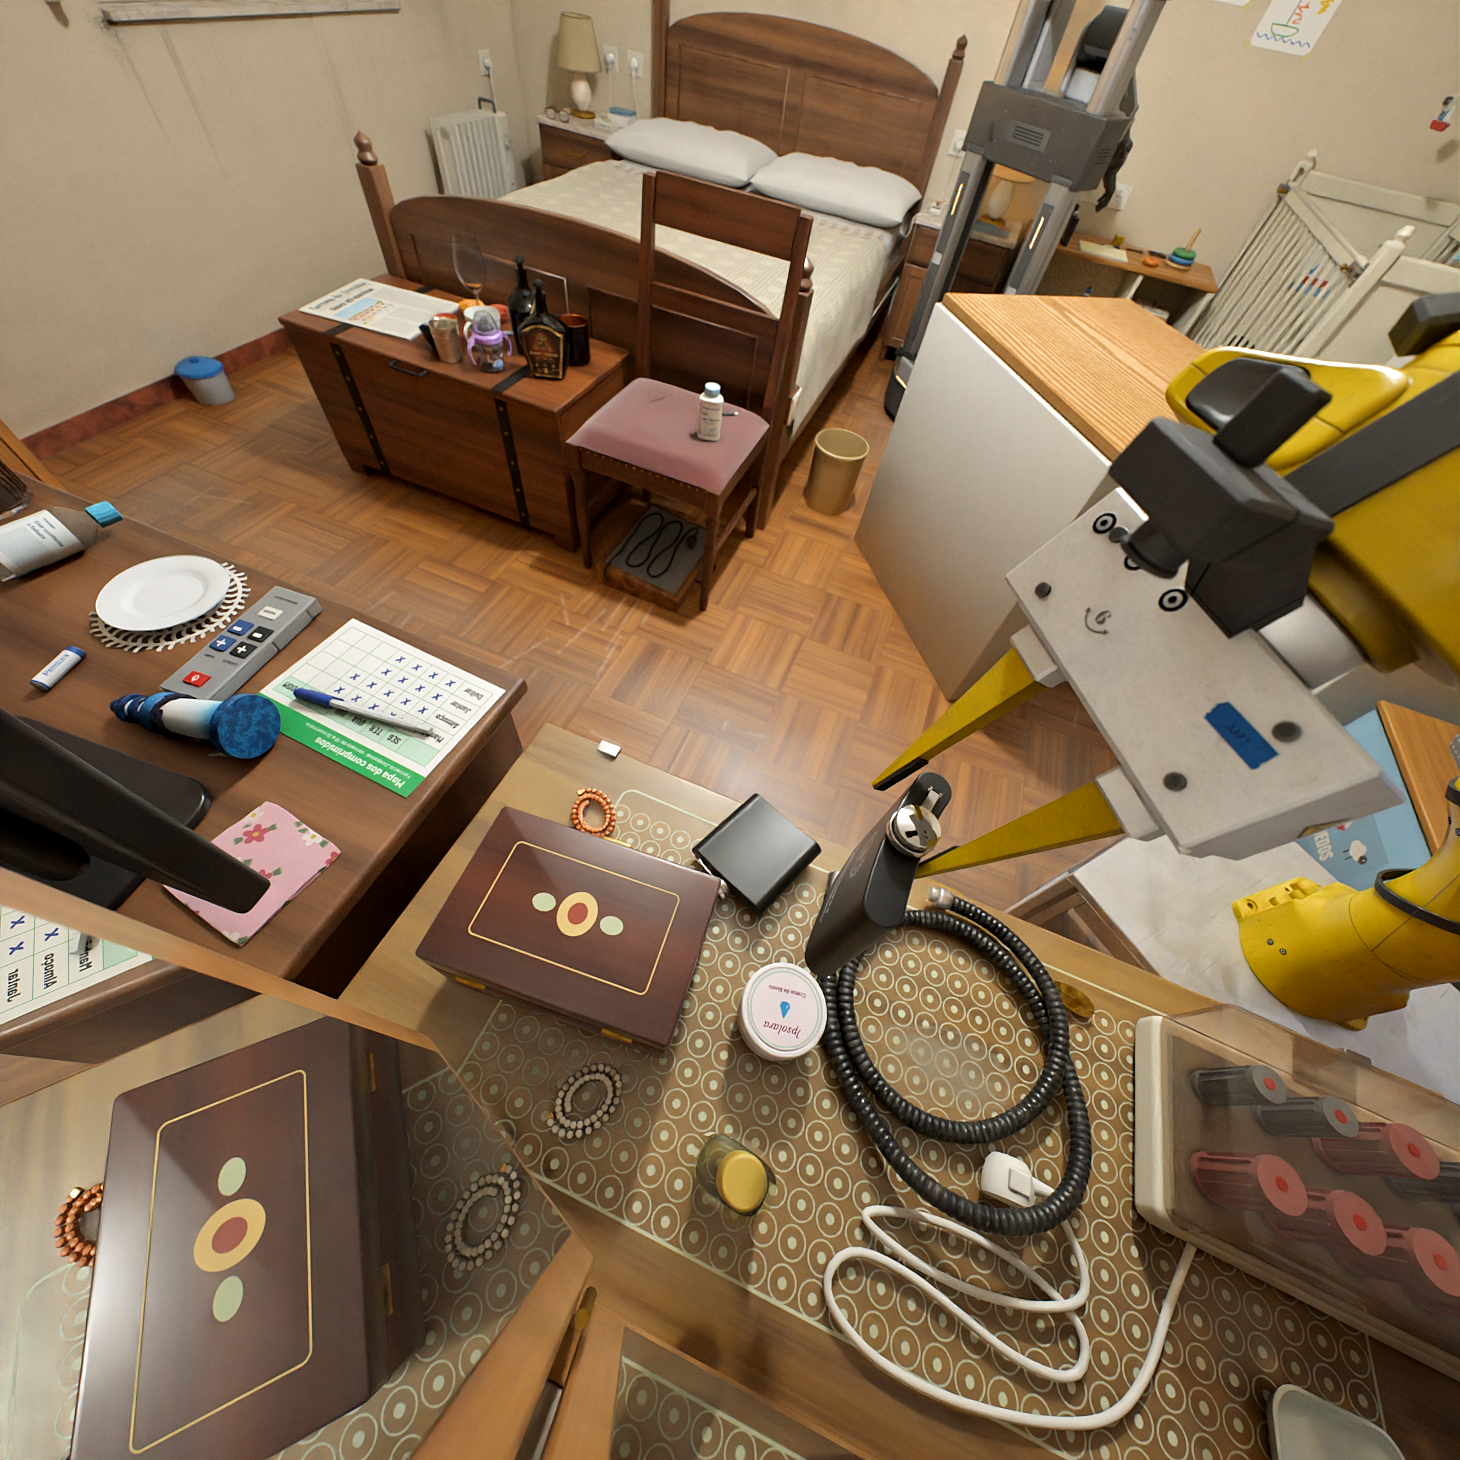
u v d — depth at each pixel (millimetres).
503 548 1892
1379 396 157
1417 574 147
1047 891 899
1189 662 188
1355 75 2109
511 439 1654
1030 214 2689
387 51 2389
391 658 638
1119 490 217
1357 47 2067
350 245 2536
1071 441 1190
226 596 660
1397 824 1257
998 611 1467
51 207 1707
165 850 346
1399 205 2243
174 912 470
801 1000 477
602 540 1972
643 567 1813
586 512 1710
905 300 2790
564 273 1710
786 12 2509
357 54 2293
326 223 2414
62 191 1715
